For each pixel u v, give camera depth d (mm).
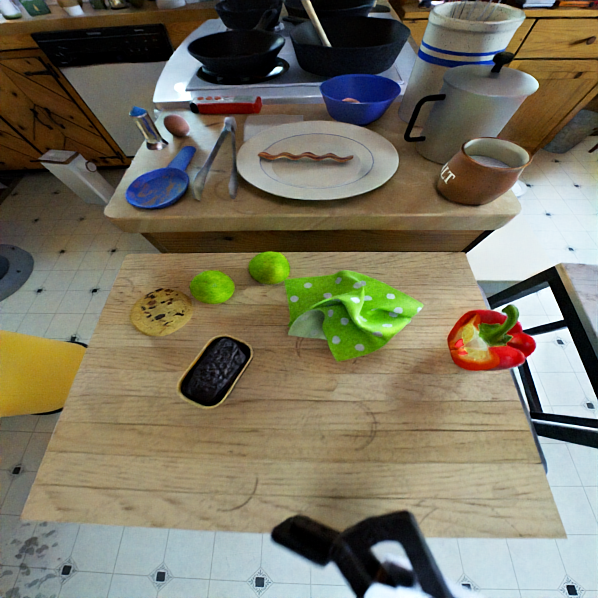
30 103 1331
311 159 431
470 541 819
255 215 380
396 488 259
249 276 395
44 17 1018
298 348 338
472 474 262
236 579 794
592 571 769
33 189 1821
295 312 361
